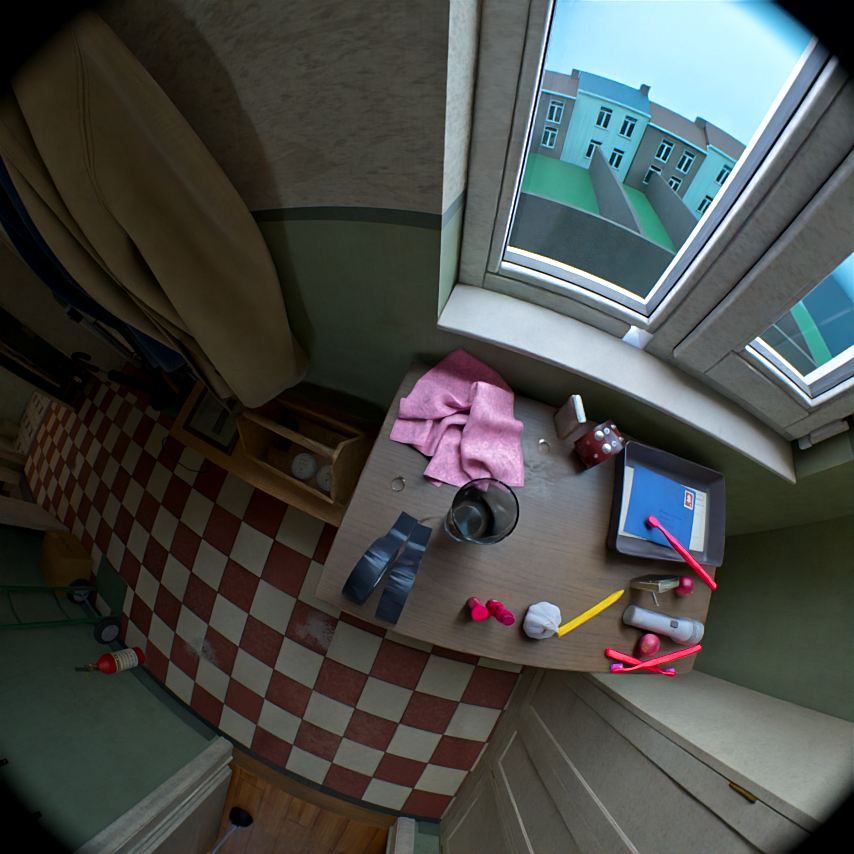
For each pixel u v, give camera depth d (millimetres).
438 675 912
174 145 103
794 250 105
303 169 201
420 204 224
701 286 230
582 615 312
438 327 379
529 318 381
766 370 241
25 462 1140
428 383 424
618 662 284
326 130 157
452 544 360
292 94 120
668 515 357
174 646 854
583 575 339
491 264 362
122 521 1073
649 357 366
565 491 384
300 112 138
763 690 262
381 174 199
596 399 406
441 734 794
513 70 116
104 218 123
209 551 1067
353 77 108
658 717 282
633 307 338
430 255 283
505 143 193
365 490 385
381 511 375
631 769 235
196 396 850
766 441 315
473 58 109
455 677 908
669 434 394
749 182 103
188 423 800
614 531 335
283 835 433
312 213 258
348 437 778
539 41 84
